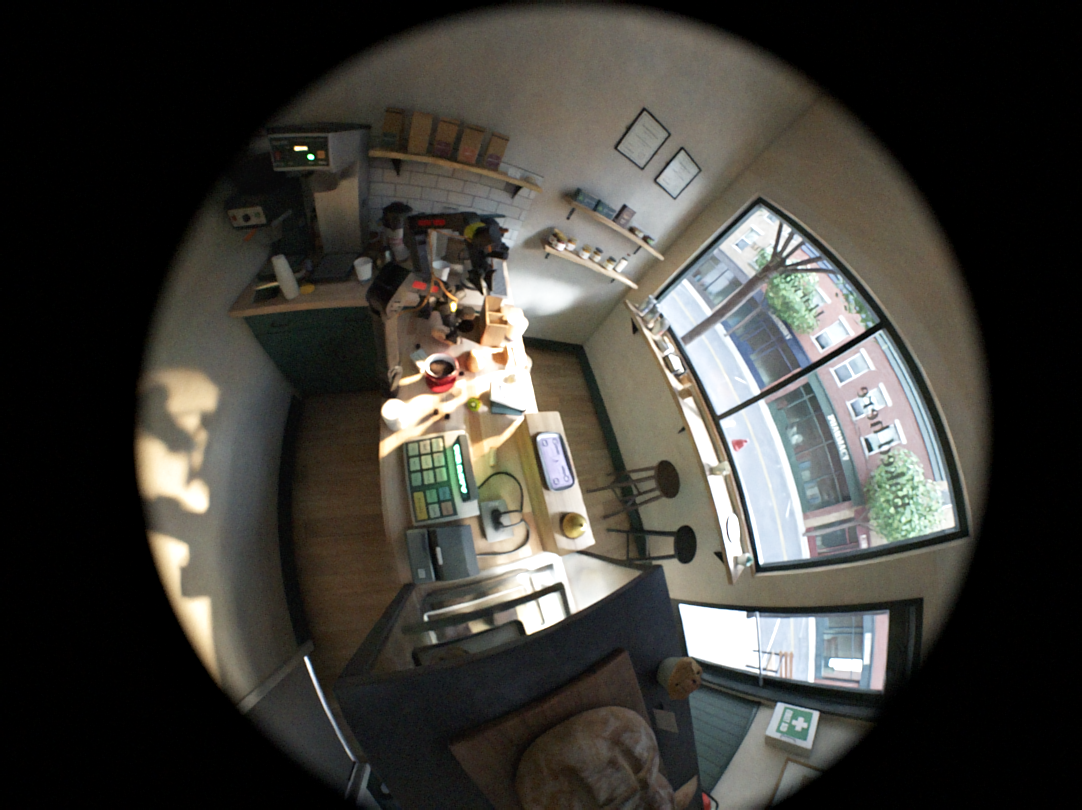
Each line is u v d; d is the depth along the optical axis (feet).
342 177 1.069
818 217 1.451
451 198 2.490
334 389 3.518
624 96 1.180
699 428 4.266
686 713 0.640
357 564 2.898
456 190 2.380
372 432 4.097
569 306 6.220
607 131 1.801
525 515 2.338
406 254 2.709
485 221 2.722
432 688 0.377
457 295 2.093
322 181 0.821
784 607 2.465
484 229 1.527
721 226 3.179
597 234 4.039
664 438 5.566
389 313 1.226
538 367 7.352
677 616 5.186
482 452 2.389
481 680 0.465
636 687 0.612
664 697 0.667
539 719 0.415
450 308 2.112
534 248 4.119
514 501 2.345
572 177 2.654
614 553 5.932
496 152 1.779
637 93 1.108
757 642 2.794
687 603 4.612
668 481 4.647
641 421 6.214
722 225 3.149
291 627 1.321
